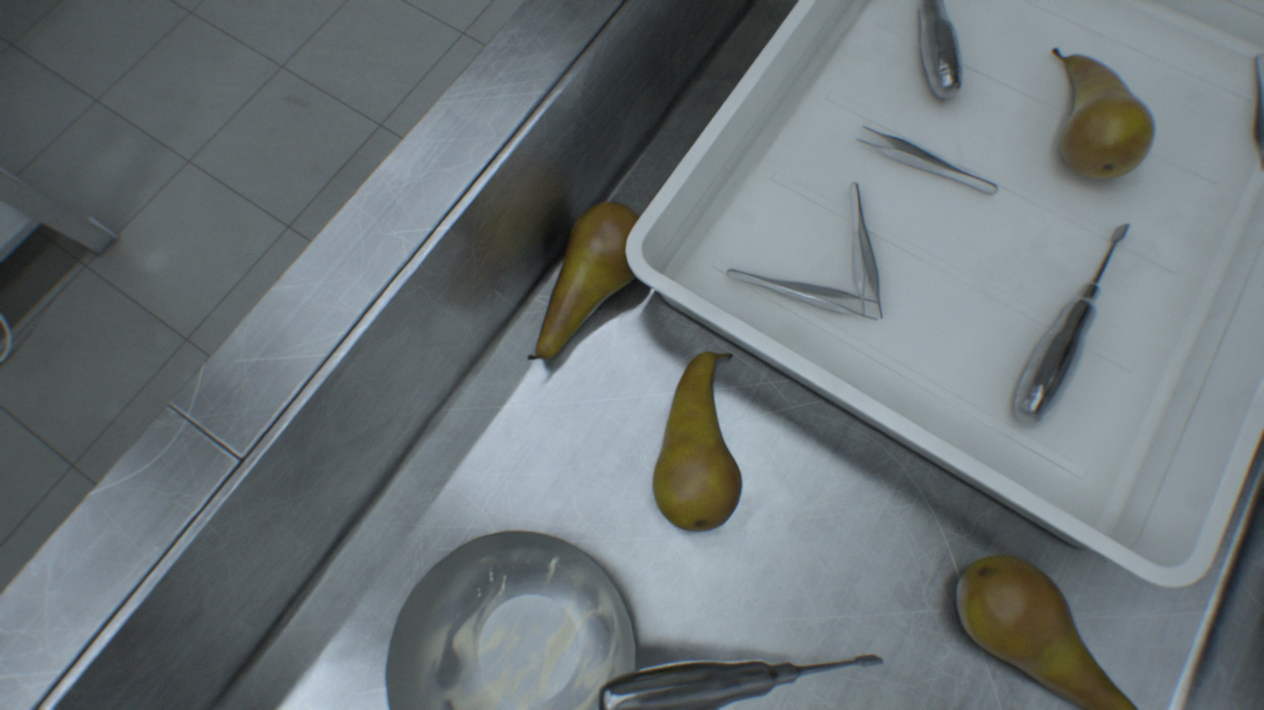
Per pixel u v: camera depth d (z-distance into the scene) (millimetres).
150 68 1540
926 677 437
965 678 436
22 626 319
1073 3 601
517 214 444
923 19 581
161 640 353
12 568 1198
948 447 409
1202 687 422
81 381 1305
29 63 1553
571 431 494
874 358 502
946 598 452
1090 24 593
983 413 487
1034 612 392
